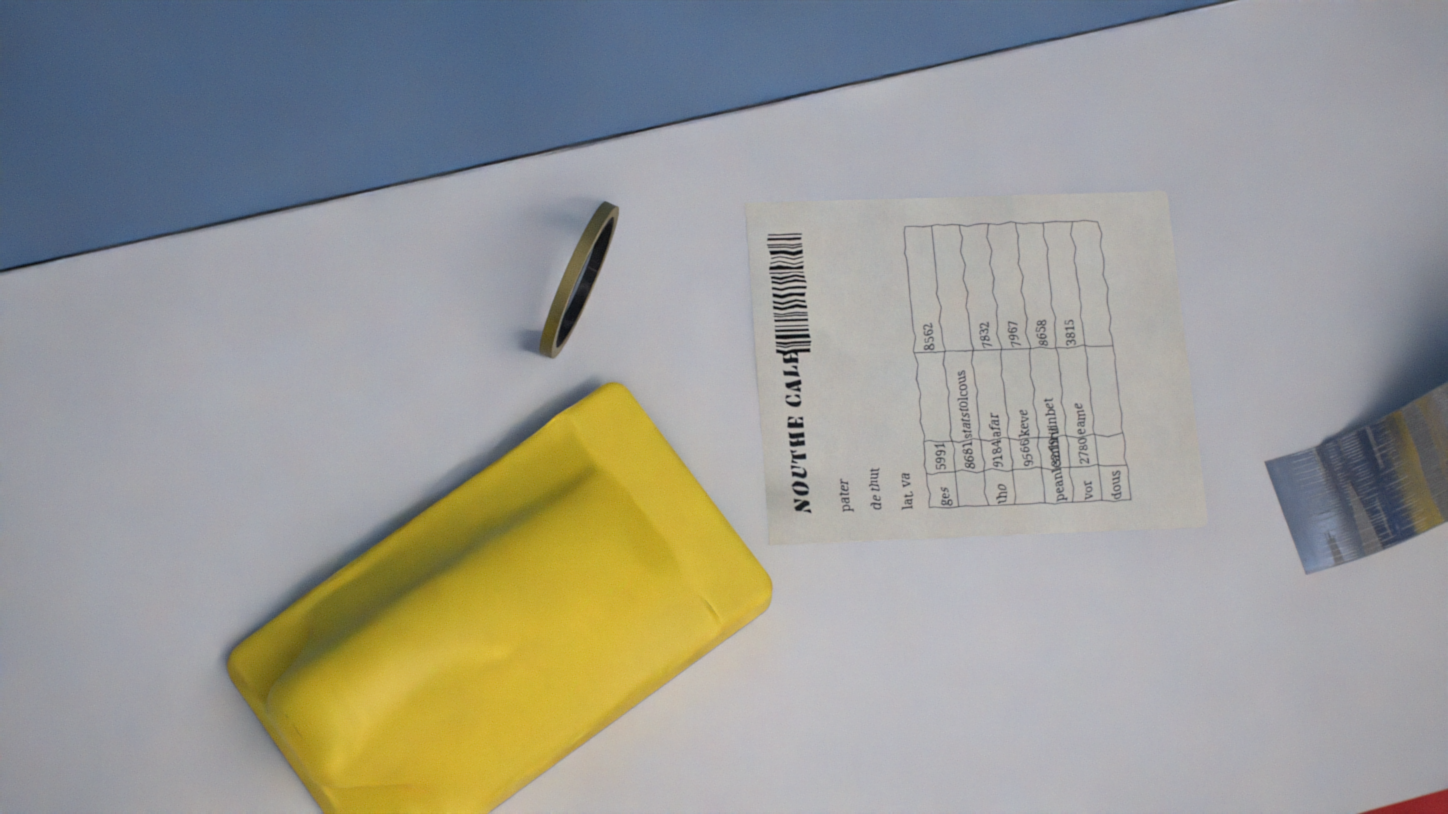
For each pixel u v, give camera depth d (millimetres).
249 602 670
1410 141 743
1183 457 705
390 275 702
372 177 702
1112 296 718
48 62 595
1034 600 689
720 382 700
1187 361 713
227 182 680
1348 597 697
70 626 663
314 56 628
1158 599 692
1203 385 713
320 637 641
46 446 678
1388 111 745
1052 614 688
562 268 707
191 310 693
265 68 627
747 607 663
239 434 684
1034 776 674
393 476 684
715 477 692
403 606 624
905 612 685
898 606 685
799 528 689
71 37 587
